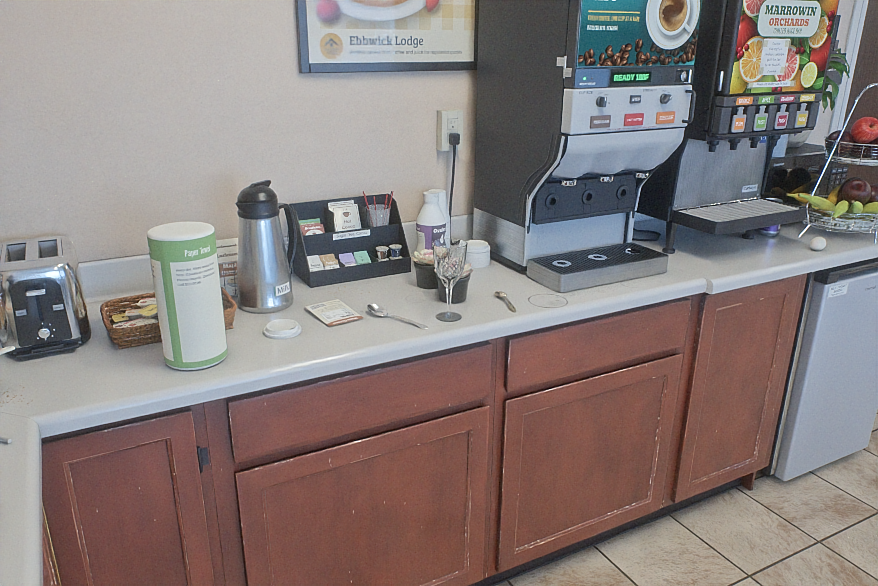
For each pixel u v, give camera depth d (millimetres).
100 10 1601
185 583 1511
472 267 2047
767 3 1864
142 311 1579
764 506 2464
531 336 1752
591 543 2266
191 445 1409
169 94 1724
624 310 1910
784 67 1970
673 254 2183
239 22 1748
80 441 1301
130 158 1727
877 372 2599
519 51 1824
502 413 1814
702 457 2280
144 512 1415
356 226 1977
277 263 1680
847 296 2343
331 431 1558
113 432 1326
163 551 1462
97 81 1642
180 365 1398
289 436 1511
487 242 2114
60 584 1367
